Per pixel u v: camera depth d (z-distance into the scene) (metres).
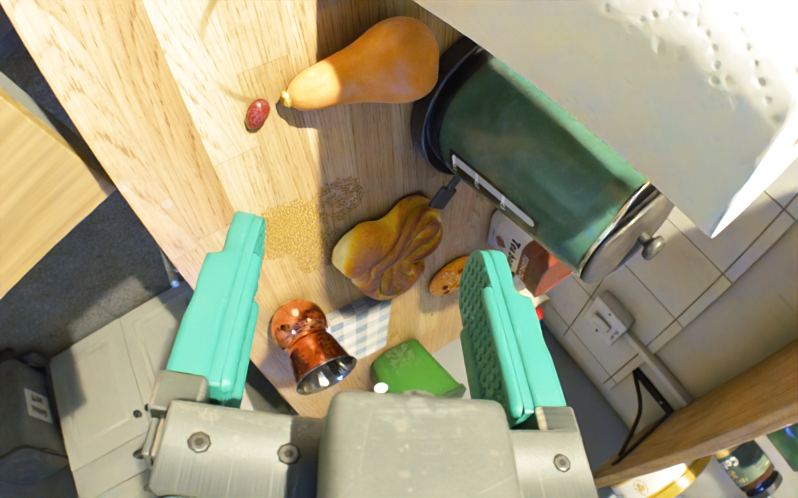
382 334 0.743
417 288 0.731
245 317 0.120
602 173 0.321
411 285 0.593
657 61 0.116
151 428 0.089
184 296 1.701
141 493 1.301
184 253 0.400
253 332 0.144
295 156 0.391
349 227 0.512
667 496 0.627
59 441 1.402
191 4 0.246
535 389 0.121
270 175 0.391
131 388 1.504
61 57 0.221
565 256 0.364
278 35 0.296
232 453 0.080
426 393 0.080
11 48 0.722
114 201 1.297
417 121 0.423
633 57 0.122
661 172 0.143
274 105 0.340
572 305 0.958
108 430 1.426
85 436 1.411
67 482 1.710
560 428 0.111
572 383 1.032
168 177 0.332
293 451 0.084
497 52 0.196
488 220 0.691
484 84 0.376
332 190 0.451
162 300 1.693
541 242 0.386
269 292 0.519
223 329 0.114
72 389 1.512
